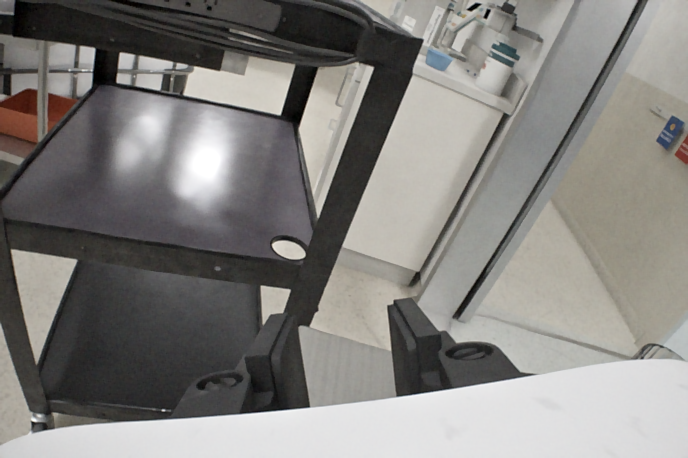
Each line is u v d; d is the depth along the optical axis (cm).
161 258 63.0
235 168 88.8
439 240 185.0
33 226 54.7
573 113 134.6
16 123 128.6
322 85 406.0
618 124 302.1
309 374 26.1
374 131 57.0
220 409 6.7
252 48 45.8
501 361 7.5
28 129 130.3
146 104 99.1
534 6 151.6
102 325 100.9
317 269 70.3
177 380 97.9
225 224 72.9
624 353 217.8
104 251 59.9
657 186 246.7
